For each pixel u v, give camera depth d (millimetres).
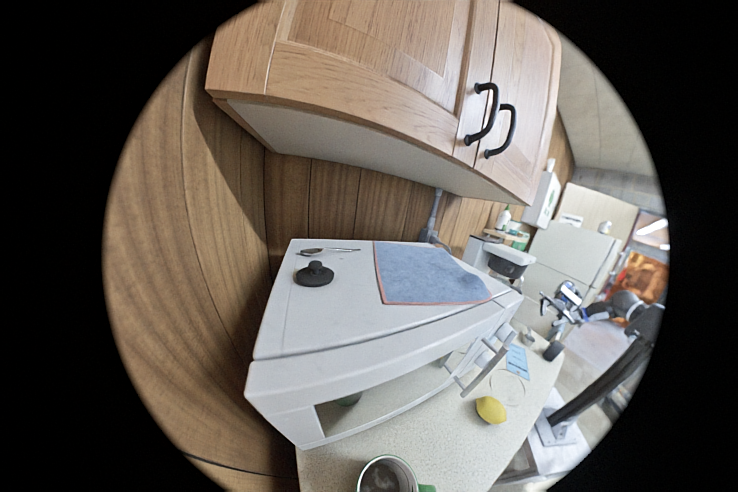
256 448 151
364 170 445
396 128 166
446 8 106
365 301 191
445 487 137
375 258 326
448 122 188
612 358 1177
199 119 96
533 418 229
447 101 179
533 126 274
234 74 79
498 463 161
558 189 944
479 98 189
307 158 367
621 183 940
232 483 73
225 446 95
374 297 202
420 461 176
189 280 112
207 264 145
